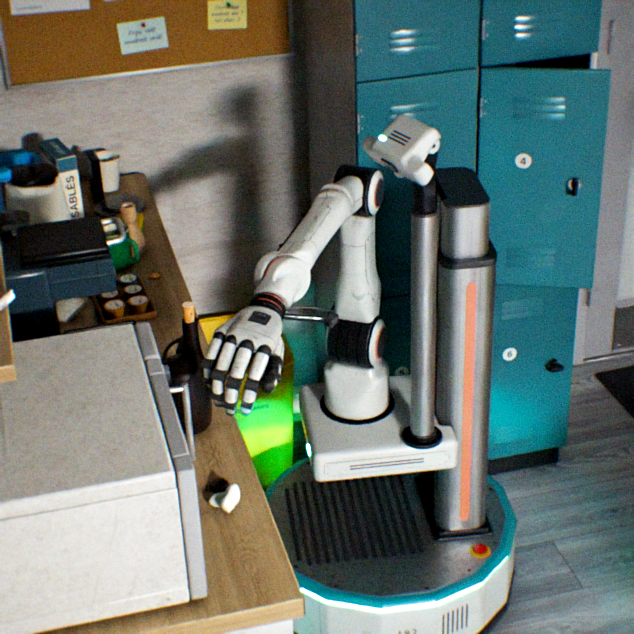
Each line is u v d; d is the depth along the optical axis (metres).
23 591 1.845
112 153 3.282
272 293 2.296
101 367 2.058
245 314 2.247
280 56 3.353
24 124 3.282
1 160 3.228
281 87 3.414
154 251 2.978
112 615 1.910
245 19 3.282
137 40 3.237
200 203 3.519
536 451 3.653
